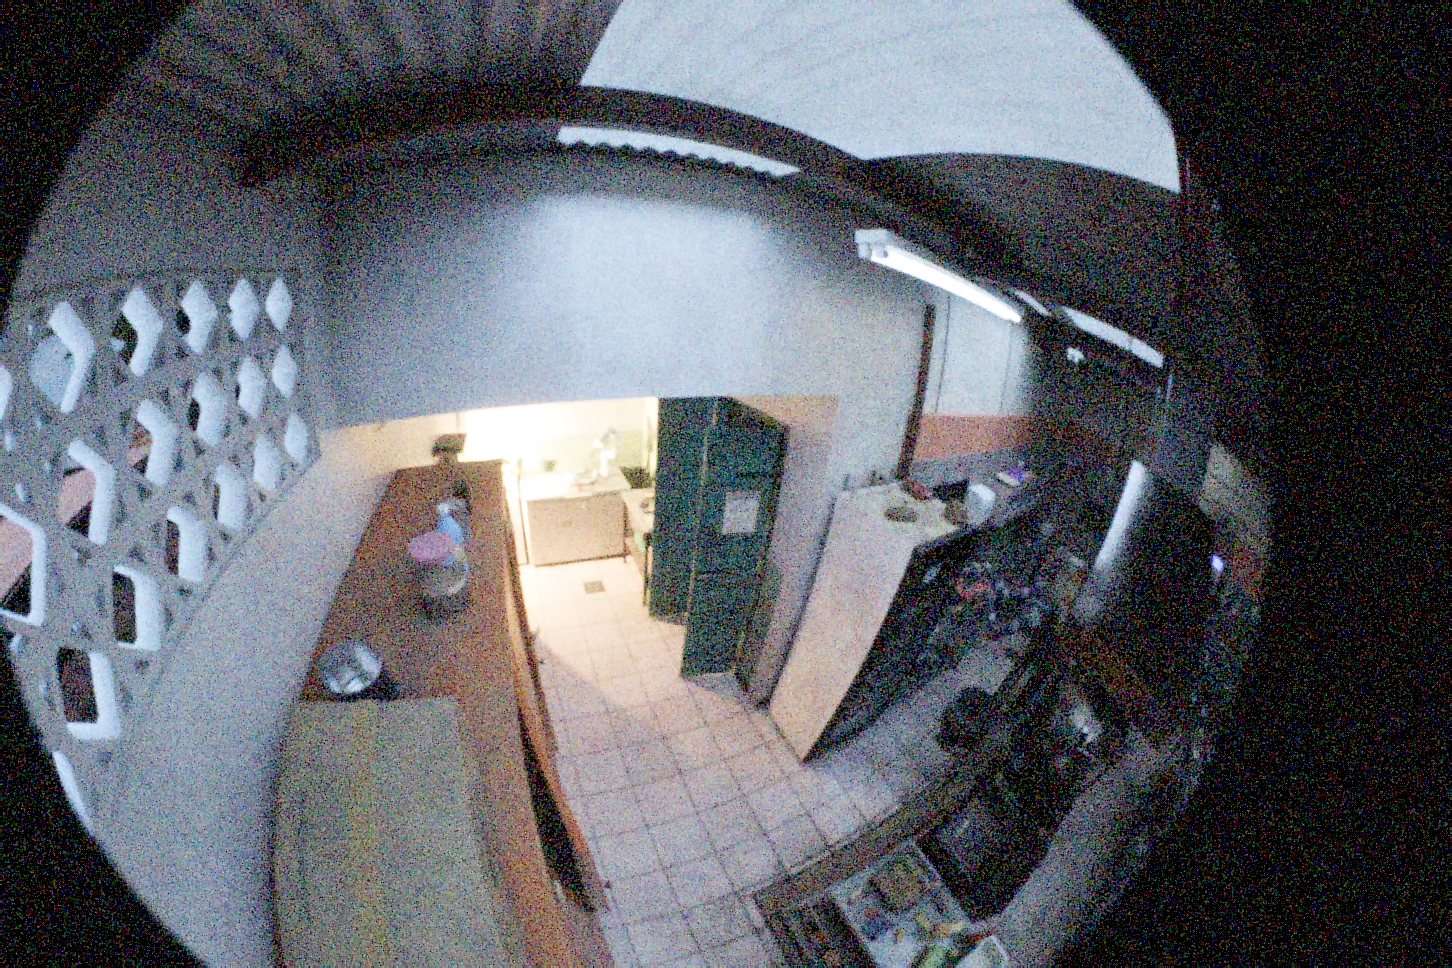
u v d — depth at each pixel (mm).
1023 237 776
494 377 1336
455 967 166
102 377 168
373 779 418
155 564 305
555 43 408
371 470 1539
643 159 1147
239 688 446
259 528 669
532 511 4095
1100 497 2695
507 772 625
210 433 537
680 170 1193
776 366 1618
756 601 2701
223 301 499
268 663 583
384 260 1056
